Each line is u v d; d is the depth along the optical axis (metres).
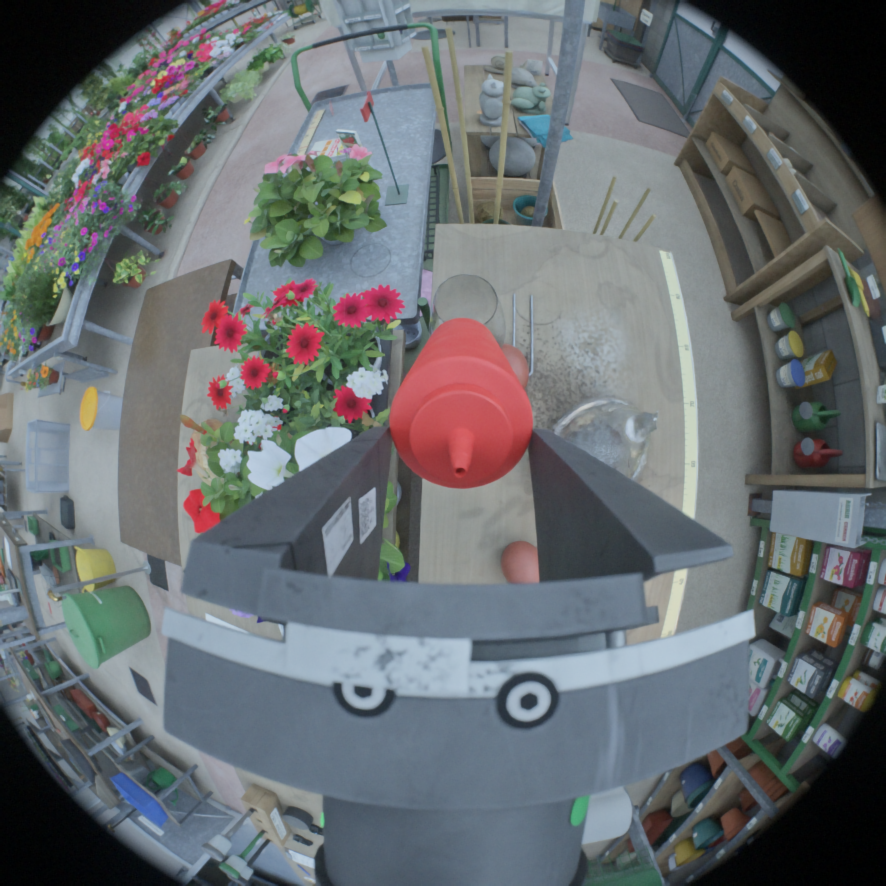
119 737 1.159
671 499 0.471
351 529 0.084
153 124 0.965
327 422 0.493
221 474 0.458
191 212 1.676
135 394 1.095
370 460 0.107
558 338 0.507
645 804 1.003
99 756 1.050
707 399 1.259
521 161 1.164
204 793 1.426
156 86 0.999
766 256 0.940
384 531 0.579
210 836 0.917
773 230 0.817
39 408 1.898
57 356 1.097
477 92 0.957
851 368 0.682
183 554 0.627
